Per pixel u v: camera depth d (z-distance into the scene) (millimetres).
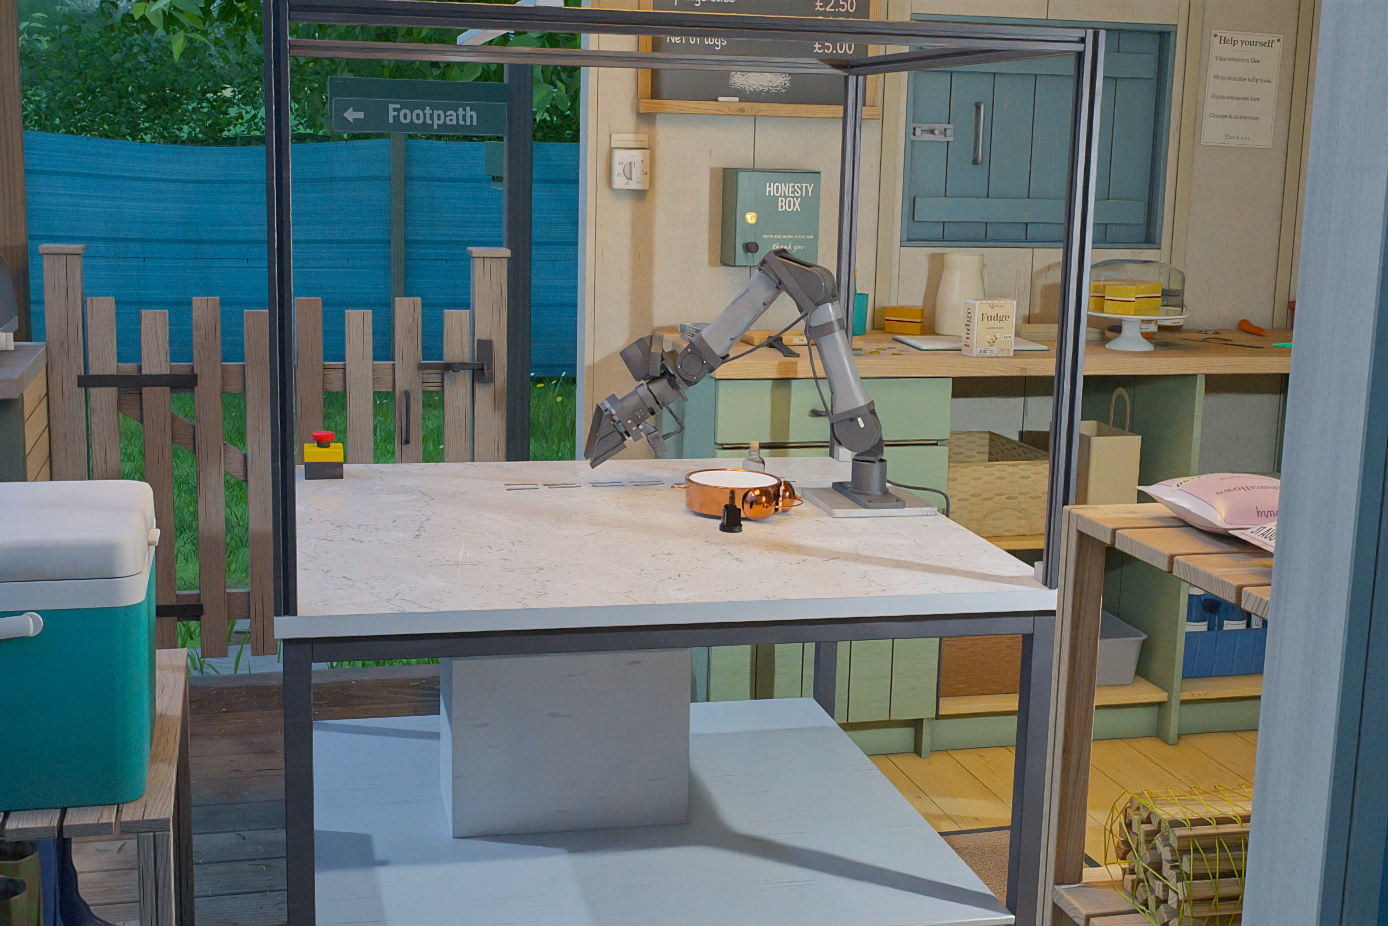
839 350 2941
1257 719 4100
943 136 4211
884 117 4113
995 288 4269
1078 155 2344
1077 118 2342
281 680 4294
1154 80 4324
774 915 2529
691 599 2354
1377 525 1248
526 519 2821
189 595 4204
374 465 3248
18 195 4032
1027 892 2543
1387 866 1314
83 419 4052
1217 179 4364
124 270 11106
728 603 2350
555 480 3148
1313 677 1296
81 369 4030
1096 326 4354
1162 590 3997
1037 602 2451
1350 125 1239
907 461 3695
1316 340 1284
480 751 2761
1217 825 1713
